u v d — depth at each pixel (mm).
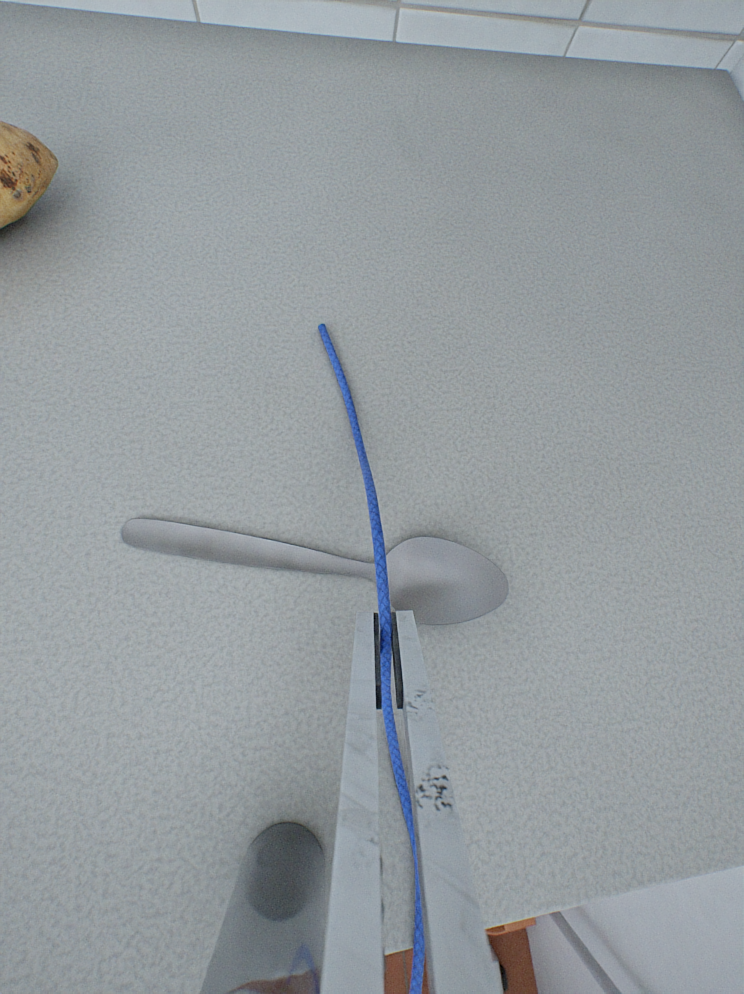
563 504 208
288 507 190
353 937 67
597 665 186
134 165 238
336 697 169
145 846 147
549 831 164
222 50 276
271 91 271
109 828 147
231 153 250
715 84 337
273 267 229
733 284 271
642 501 214
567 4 295
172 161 243
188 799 153
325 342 214
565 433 221
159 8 274
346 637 176
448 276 243
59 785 149
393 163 265
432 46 306
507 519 202
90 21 268
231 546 181
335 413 207
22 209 203
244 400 203
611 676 185
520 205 268
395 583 184
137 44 267
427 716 105
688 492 219
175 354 206
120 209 228
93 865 144
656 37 319
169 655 166
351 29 294
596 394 231
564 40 314
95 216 224
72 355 199
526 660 183
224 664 167
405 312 231
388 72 291
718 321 259
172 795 152
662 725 182
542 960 831
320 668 171
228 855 149
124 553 175
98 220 224
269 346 214
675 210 286
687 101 325
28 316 202
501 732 173
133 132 245
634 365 241
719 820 173
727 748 182
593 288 255
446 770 92
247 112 262
